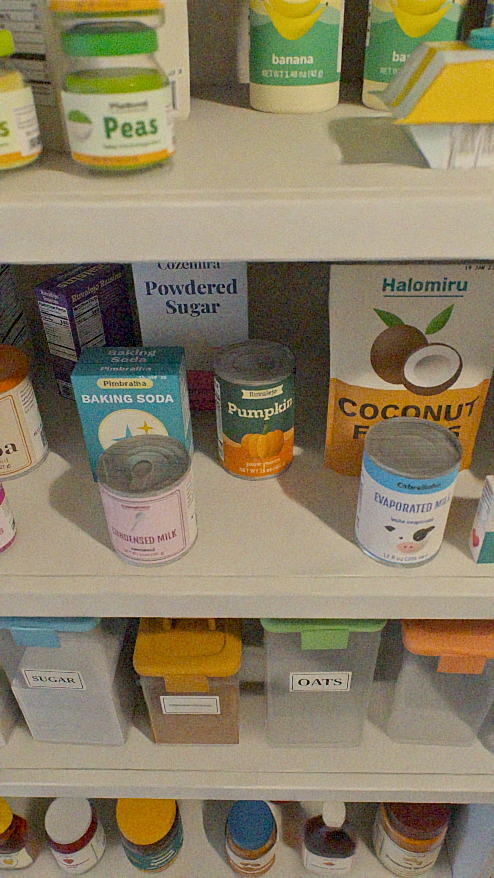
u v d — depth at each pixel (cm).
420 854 87.4
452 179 33.4
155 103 32.8
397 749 72.3
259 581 50.2
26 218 31.9
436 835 85.7
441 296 50.0
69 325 64.8
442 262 73.7
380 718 75.3
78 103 32.2
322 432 66.1
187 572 51.1
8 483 60.5
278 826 100.0
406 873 91.8
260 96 49.1
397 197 31.1
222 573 51.0
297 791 69.5
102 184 33.9
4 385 55.4
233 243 32.4
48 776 70.7
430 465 46.4
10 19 36.9
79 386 53.6
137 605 50.5
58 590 49.9
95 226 32.0
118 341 71.8
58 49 36.5
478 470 60.6
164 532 49.6
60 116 38.5
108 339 70.2
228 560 52.1
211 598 49.7
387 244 32.3
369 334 51.7
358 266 49.0
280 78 47.4
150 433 56.5
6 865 94.0
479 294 49.9
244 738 73.7
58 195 32.4
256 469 59.2
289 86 47.6
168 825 89.3
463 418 55.5
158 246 32.6
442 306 50.4
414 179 33.5
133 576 51.0
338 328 52.2
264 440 57.2
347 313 51.2
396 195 31.3
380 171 34.9
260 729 74.5
